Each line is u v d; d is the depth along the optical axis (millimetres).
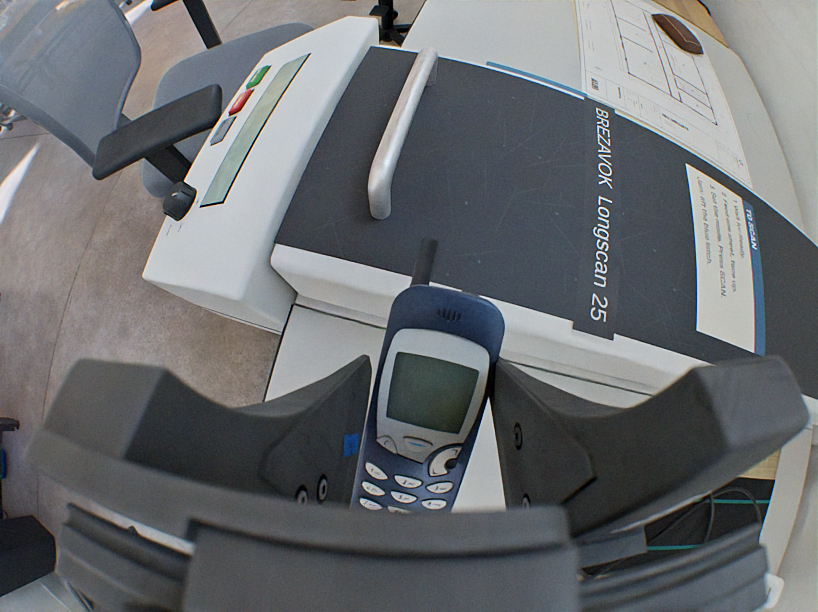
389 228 202
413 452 131
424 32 348
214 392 974
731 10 454
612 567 223
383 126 218
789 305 202
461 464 129
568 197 211
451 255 199
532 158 216
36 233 1083
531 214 207
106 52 450
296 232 200
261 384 985
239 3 1430
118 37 475
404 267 197
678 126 334
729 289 201
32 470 842
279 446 59
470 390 129
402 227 202
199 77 663
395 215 204
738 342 192
